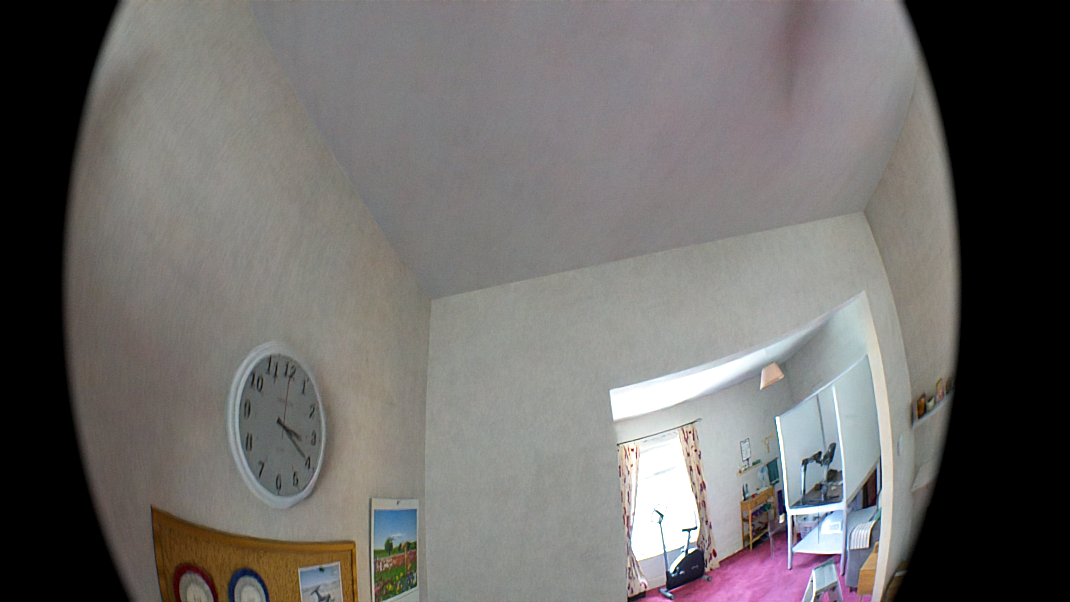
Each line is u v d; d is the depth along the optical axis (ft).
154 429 0.506
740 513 11.544
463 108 2.360
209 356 1.042
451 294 4.574
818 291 2.950
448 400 3.944
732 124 2.352
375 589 2.035
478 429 3.694
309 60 1.728
